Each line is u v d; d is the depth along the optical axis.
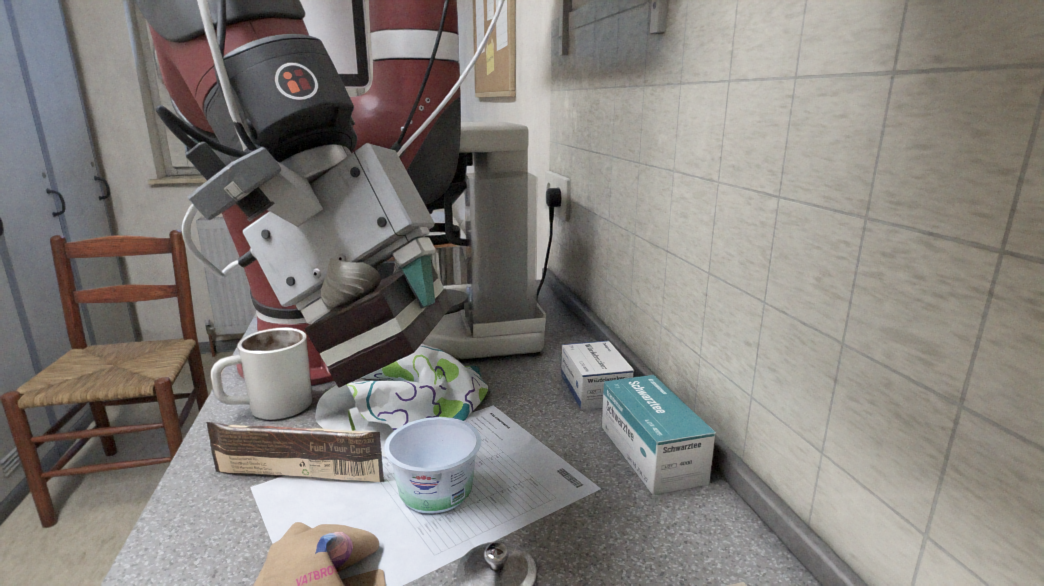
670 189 0.713
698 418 0.614
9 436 1.890
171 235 2.034
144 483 2.037
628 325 0.872
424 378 0.737
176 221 2.863
